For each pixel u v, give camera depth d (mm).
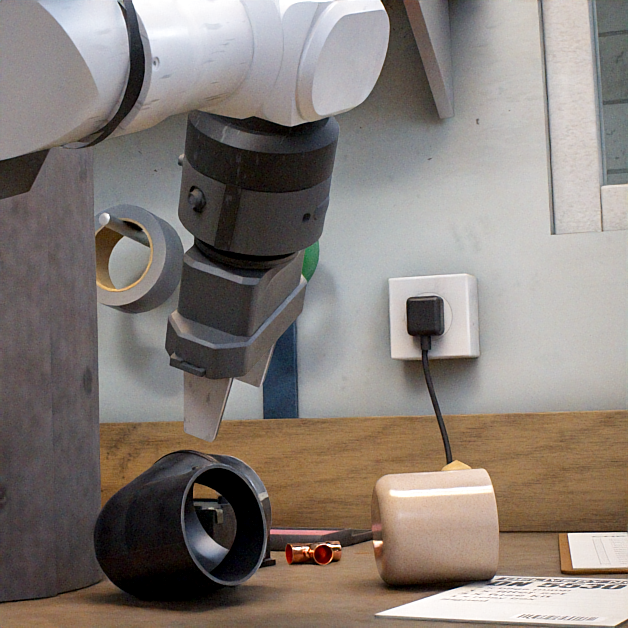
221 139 781
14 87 554
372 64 767
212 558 1034
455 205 1464
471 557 961
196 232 820
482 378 1444
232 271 824
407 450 1444
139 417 1618
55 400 1008
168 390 1603
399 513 962
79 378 1039
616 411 1351
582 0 1432
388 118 1501
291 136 778
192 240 1598
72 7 552
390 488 977
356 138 1516
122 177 1642
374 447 1460
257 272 825
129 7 578
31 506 976
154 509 919
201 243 840
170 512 904
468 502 962
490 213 1447
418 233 1481
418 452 1438
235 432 1530
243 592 987
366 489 1461
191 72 628
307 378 1530
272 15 684
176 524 897
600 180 1425
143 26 592
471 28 1464
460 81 1467
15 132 567
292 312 892
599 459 1356
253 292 821
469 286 1416
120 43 578
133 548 928
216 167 790
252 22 682
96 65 564
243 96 697
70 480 1019
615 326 1385
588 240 1401
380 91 1506
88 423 1052
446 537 957
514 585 956
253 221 798
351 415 1506
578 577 1003
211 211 805
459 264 1460
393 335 1441
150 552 917
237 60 673
